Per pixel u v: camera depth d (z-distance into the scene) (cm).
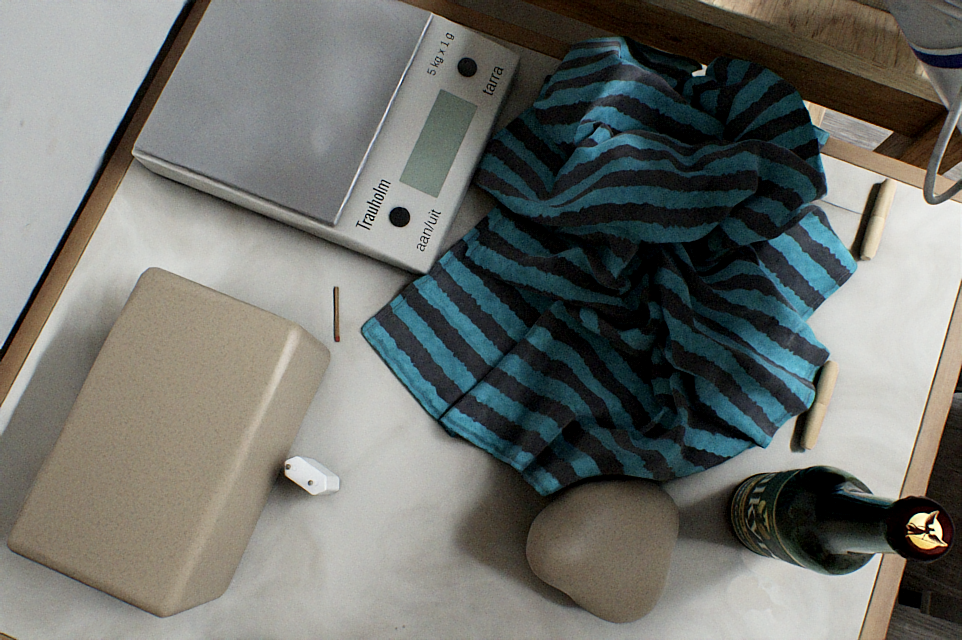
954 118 36.4
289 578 58.6
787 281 62.2
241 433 50.5
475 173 64.4
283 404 54.2
